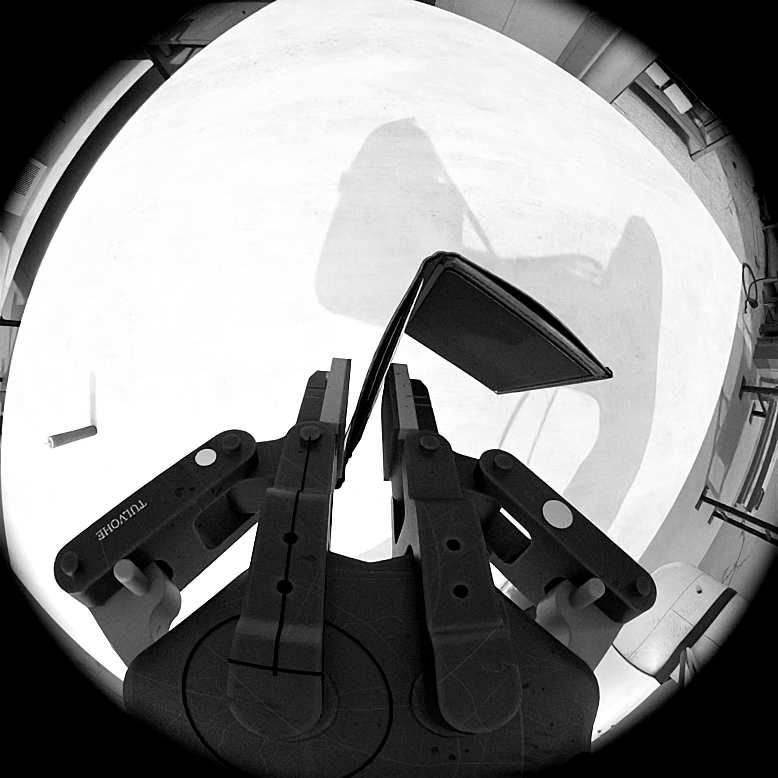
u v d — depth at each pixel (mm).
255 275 356
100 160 316
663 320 394
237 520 71
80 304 336
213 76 321
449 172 361
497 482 70
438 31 338
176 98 319
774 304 1352
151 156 328
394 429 84
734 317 411
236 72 325
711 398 414
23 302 1006
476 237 369
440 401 379
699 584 184
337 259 361
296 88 337
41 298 325
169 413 359
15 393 329
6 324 855
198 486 56
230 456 65
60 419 344
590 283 382
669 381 402
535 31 693
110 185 325
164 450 361
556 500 66
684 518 1347
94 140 968
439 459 75
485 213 368
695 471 1326
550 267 377
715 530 1406
